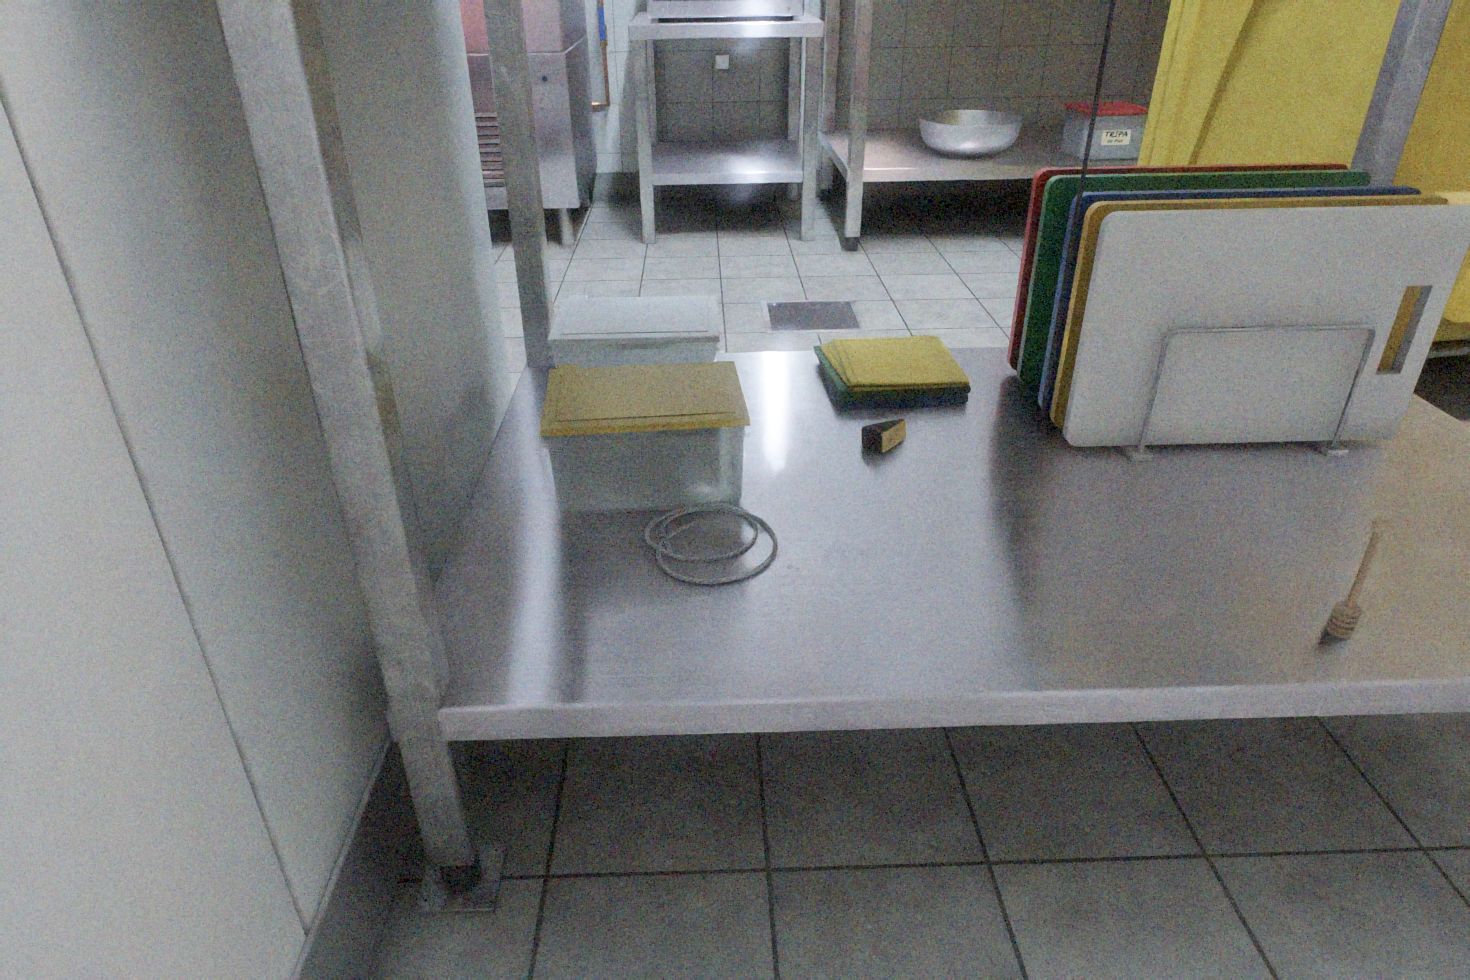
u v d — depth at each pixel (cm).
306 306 57.0
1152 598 84.6
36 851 40.8
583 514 98.3
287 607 65.8
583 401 97.0
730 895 84.0
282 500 65.4
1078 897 83.4
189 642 53.3
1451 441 110.4
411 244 96.0
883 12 294.0
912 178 252.6
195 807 53.4
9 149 40.3
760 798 93.6
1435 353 165.9
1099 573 88.0
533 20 239.5
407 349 93.9
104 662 45.7
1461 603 83.4
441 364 105.9
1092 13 295.8
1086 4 294.5
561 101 249.0
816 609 83.7
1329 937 79.8
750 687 74.9
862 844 88.6
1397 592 84.9
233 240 59.5
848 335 205.5
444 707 73.3
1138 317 101.1
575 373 103.5
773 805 92.8
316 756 69.9
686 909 82.8
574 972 77.8
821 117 308.6
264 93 51.2
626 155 312.6
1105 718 75.5
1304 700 75.2
